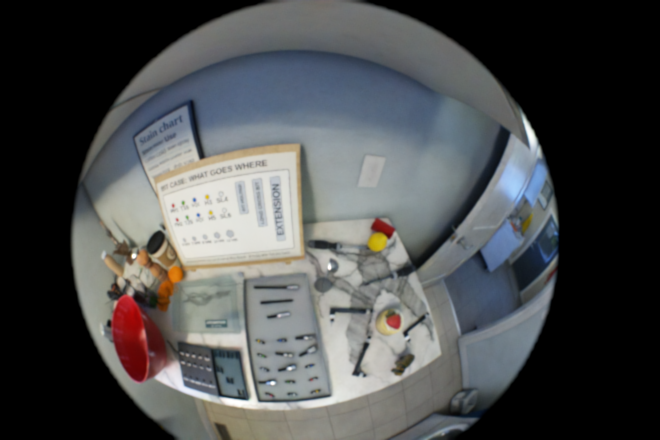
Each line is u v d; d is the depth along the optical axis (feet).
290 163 1.165
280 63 0.554
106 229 0.692
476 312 3.748
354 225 2.002
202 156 0.977
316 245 1.687
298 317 1.304
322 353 1.089
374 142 1.212
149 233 1.404
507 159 0.606
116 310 0.497
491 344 1.632
